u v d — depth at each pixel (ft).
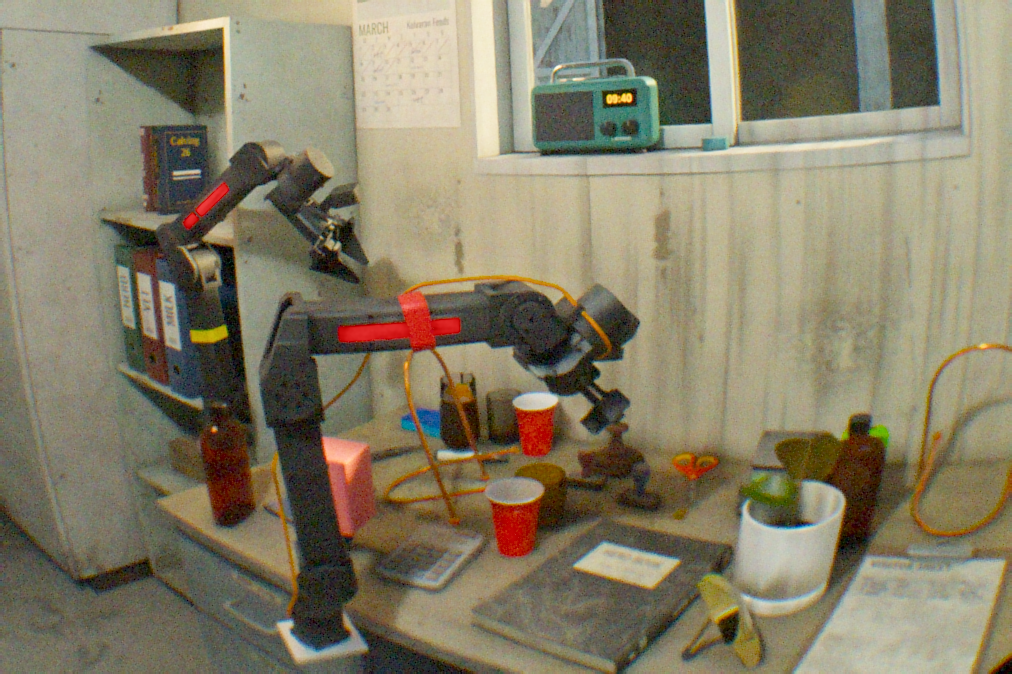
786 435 3.183
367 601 2.532
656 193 4.130
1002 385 2.769
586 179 4.399
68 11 5.996
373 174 5.362
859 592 2.012
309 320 2.344
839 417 3.305
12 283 5.205
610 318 2.564
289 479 2.241
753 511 2.439
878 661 1.524
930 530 2.262
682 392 3.883
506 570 2.770
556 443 4.200
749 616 1.911
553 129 4.673
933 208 3.187
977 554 1.935
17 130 5.481
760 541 2.181
